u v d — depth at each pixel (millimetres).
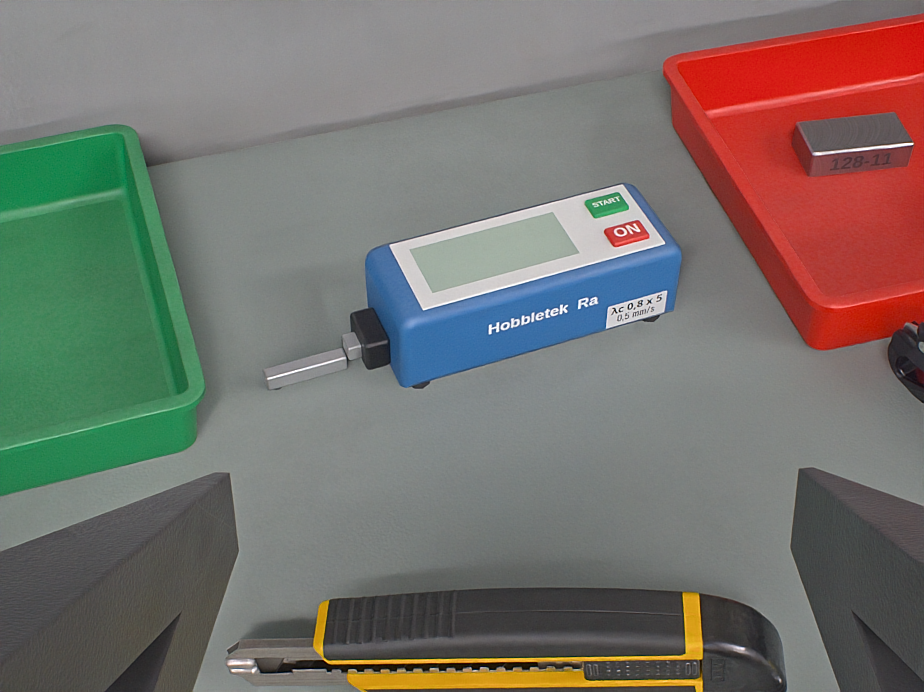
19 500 589
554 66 804
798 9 829
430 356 614
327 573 563
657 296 643
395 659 497
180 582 129
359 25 745
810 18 837
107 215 708
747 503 587
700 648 481
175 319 606
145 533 122
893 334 622
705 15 811
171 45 720
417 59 772
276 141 782
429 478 596
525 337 629
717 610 490
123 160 706
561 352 647
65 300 666
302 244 698
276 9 723
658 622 485
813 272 678
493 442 610
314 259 691
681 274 683
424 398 628
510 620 489
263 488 593
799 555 143
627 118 768
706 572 563
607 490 592
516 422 618
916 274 677
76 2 687
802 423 617
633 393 629
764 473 598
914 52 775
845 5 838
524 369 640
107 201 715
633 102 778
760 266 678
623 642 482
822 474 139
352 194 725
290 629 545
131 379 630
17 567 112
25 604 104
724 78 752
